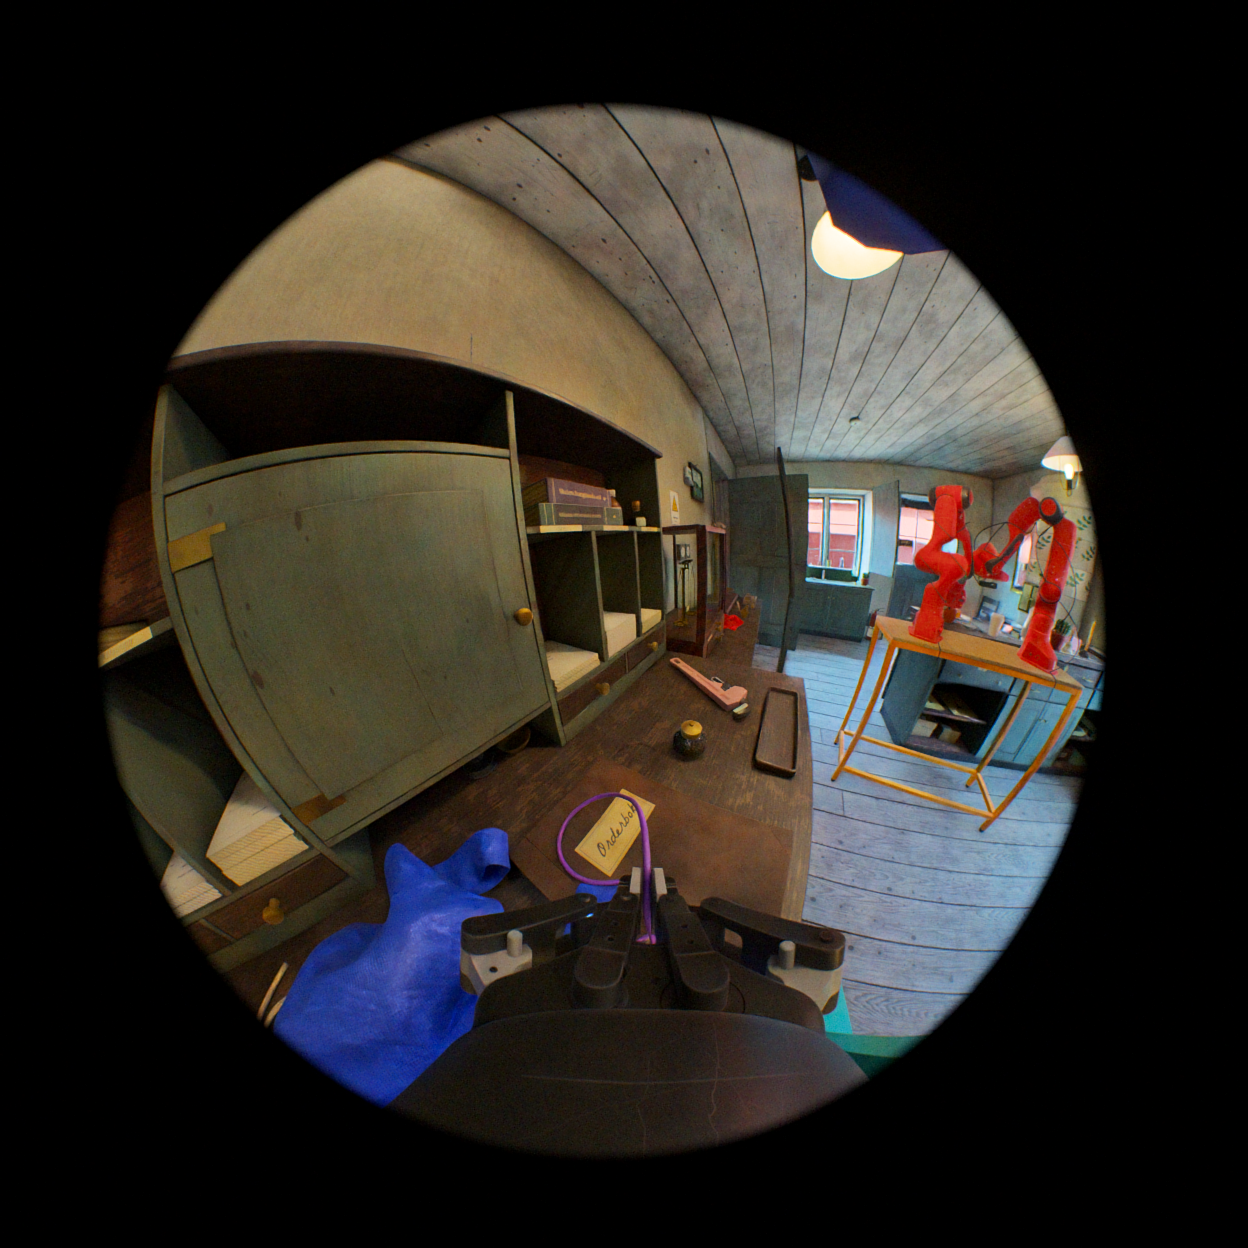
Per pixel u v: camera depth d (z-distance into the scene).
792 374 0.820
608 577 0.571
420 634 0.198
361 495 0.133
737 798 0.256
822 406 1.027
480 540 0.235
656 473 0.538
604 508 0.405
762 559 2.334
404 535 0.171
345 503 0.122
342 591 0.134
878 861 0.421
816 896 0.450
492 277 0.216
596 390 0.564
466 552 0.225
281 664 0.094
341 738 0.136
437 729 0.218
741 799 0.252
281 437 0.092
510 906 0.158
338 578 0.130
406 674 0.189
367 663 0.158
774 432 1.659
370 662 0.160
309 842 0.096
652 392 0.823
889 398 0.598
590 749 0.386
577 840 0.214
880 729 1.042
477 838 0.195
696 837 0.200
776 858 0.152
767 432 1.689
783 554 2.164
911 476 1.286
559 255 0.285
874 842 0.501
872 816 0.610
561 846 0.208
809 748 0.291
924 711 0.691
